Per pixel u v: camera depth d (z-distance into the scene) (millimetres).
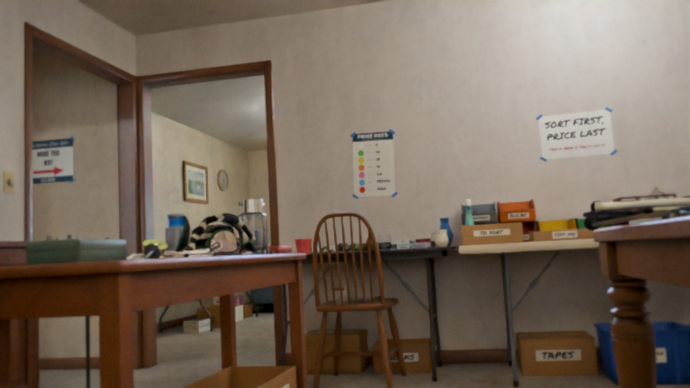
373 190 4159
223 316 2269
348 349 3795
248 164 9852
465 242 3267
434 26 4169
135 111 4555
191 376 3978
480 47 4090
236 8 4248
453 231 4023
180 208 7498
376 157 4174
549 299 3861
